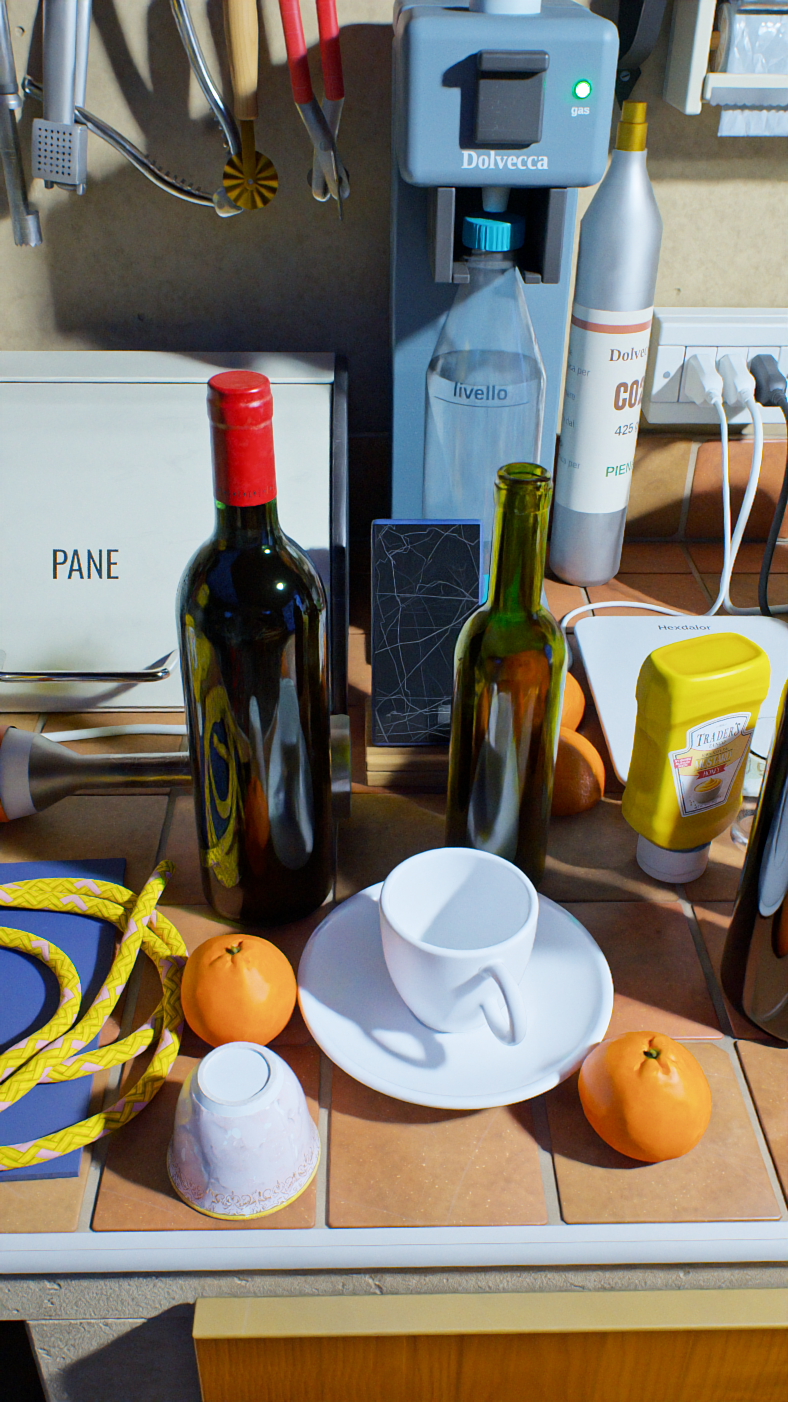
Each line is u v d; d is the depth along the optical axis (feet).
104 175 3.041
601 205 2.832
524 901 1.964
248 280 3.193
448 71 2.256
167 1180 1.783
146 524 2.684
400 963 1.890
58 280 3.180
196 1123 1.695
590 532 3.238
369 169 3.050
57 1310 1.779
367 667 2.984
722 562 3.488
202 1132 1.690
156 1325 1.807
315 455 2.751
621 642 2.983
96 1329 1.809
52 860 2.373
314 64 2.916
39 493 2.695
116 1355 1.850
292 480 2.721
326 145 2.864
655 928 2.238
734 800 2.283
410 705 2.598
